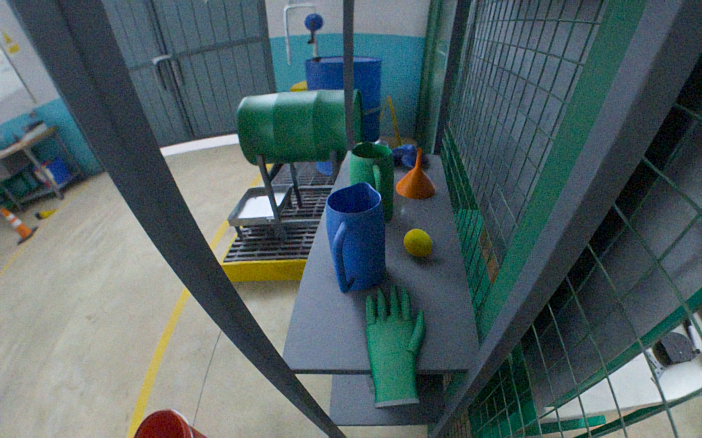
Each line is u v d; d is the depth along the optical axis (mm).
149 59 1528
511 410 978
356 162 516
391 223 673
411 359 461
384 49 2056
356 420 787
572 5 236
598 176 155
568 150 234
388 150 554
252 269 1415
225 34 1670
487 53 596
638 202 228
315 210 1697
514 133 496
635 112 115
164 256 167
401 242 637
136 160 102
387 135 2936
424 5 1698
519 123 468
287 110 934
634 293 246
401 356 459
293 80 2160
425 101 1770
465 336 521
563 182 250
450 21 898
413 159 827
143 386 1033
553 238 214
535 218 315
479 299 1238
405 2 1657
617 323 272
